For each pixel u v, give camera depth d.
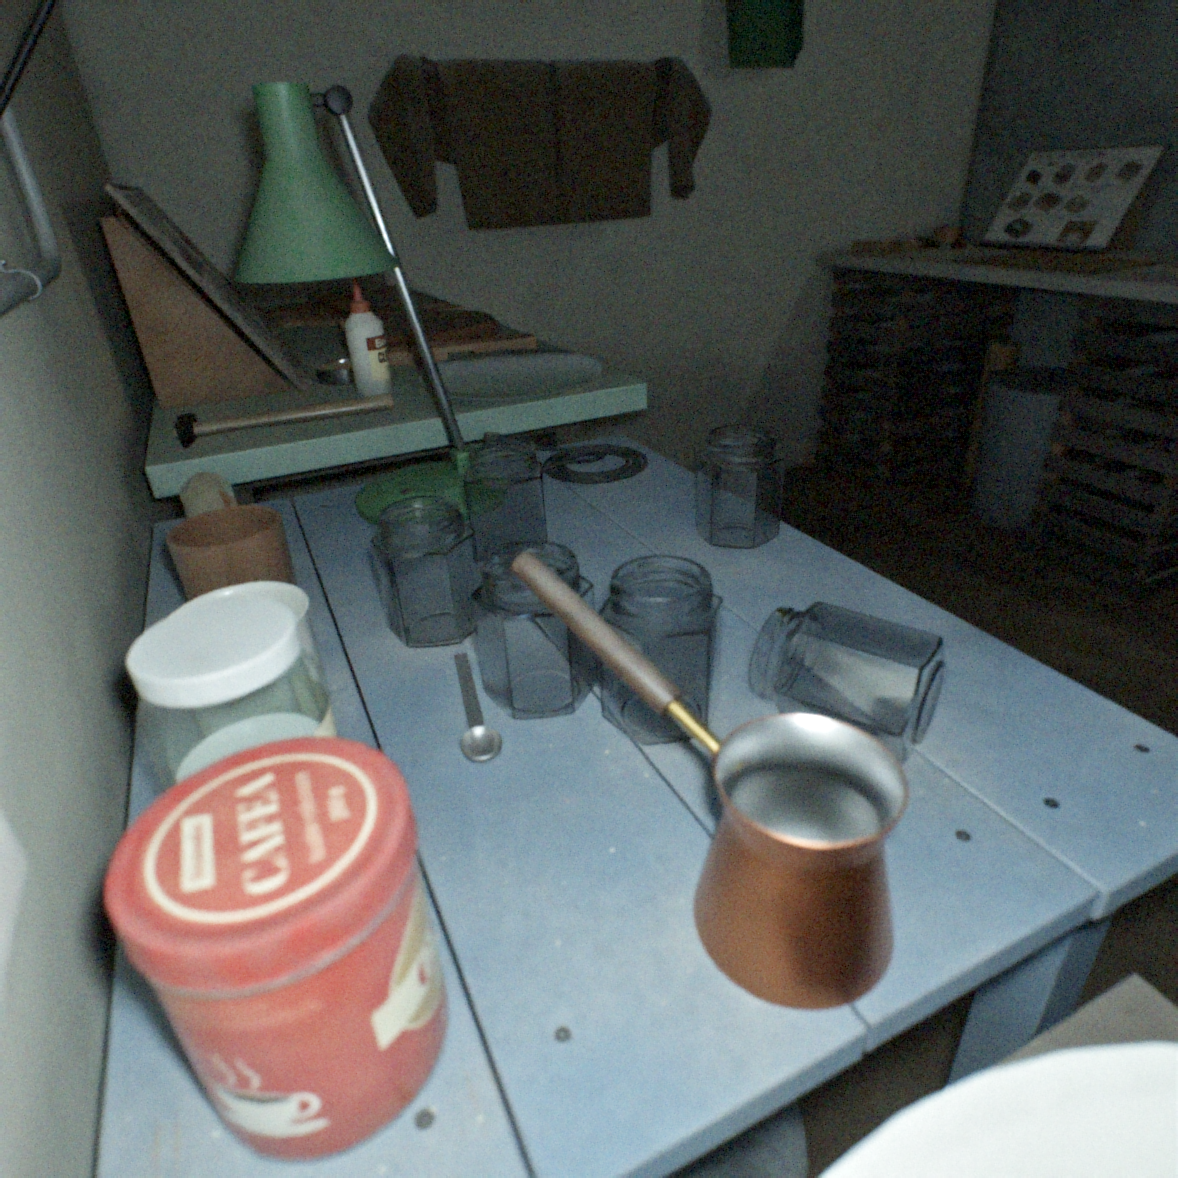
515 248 2.204
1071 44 2.372
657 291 2.452
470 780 0.453
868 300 2.560
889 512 2.588
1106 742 0.457
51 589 0.488
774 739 0.350
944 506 2.611
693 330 2.567
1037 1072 0.230
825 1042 0.309
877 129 2.553
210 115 1.780
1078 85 2.383
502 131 1.953
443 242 2.114
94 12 1.625
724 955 0.331
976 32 2.563
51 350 0.669
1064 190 2.369
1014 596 2.063
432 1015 0.297
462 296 2.196
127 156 1.746
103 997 0.393
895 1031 0.328
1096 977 1.108
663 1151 0.279
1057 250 2.340
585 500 0.838
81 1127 0.329
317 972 0.238
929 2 2.445
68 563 0.543
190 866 0.249
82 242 1.025
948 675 0.523
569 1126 0.286
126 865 0.250
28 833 0.355
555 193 2.078
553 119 2.010
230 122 1.802
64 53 1.445
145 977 0.349
